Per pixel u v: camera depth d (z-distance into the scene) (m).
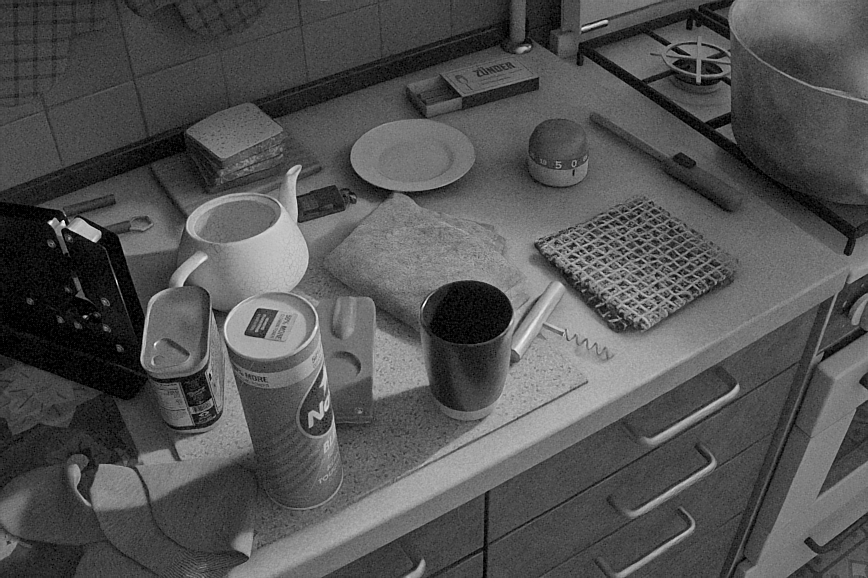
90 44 0.993
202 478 0.755
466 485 0.773
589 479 0.941
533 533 0.946
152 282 0.951
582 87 1.209
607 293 0.899
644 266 0.926
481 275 0.899
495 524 0.888
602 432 0.895
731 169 1.125
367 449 0.786
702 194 1.032
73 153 1.059
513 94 1.192
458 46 1.257
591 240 0.970
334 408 0.785
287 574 0.710
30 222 0.761
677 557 1.240
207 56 1.084
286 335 0.638
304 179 1.074
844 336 1.103
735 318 0.892
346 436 0.796
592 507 0.986
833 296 1.020
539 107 1.175
